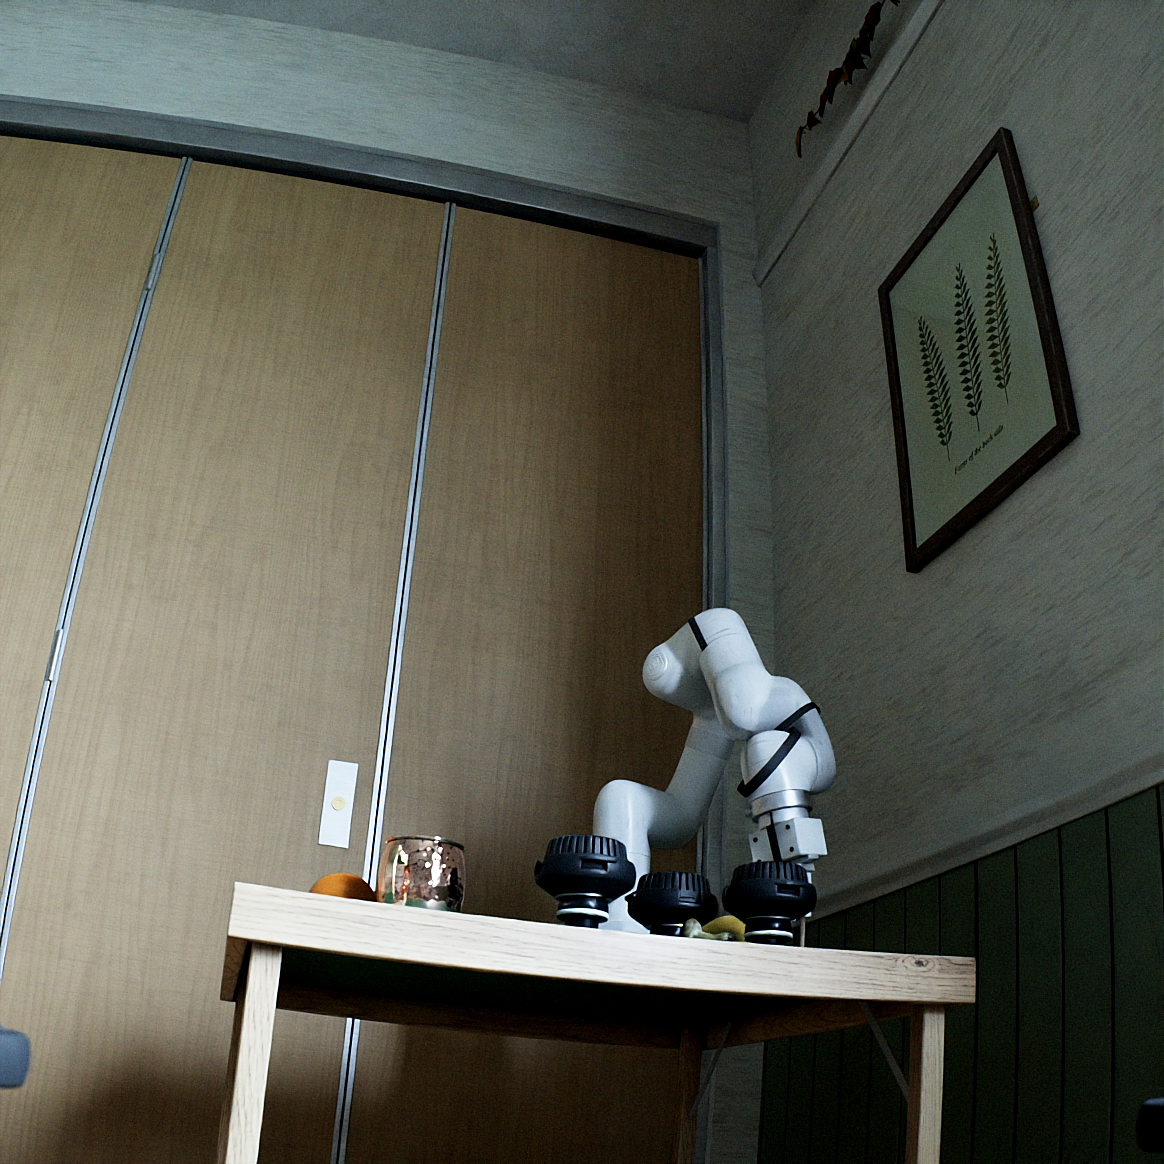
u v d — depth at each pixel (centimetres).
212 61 282.1
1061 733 144.0
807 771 146.2
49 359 246.5
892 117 218.0
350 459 249.9
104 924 205.1
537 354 268.8
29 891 204.7
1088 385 147.8
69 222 261.1
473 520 249.5
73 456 238.9
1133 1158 109.9
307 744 224.9
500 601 243.5
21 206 260.7
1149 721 126.5
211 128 275.6
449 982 151.1
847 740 205.7
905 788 182.5
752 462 262.5
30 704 217.9
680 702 167.9
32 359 245.8
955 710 171.7
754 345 276.0
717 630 160.4
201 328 255.9
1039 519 156.6
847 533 219.1
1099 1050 121.4
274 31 289.9
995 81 178.1
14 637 222.2
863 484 215.1
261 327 258.7
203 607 231.6
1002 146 171.3
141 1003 200.9
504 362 266.3
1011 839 148.7
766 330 276.3
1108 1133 115.5
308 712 227.4
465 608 241.5
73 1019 197.5
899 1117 161.2
